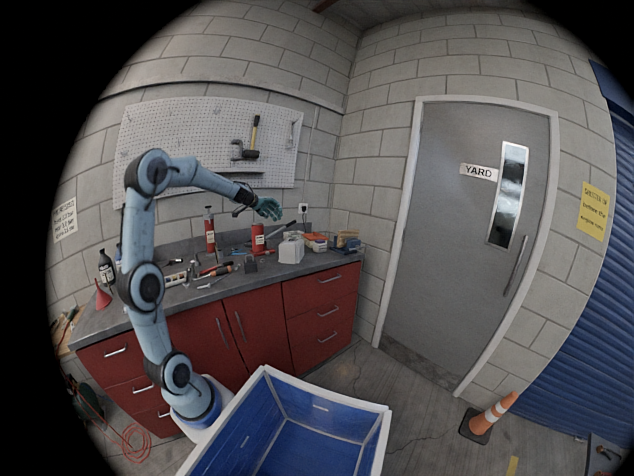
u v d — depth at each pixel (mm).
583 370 493
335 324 1217
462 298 996
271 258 885
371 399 1099
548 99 286
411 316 1273
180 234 701
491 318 891
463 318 1014
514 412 865
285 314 851
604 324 404
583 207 400
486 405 960
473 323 974
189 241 753
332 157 1346
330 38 612
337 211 1511
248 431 411
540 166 513
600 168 240
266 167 967
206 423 278
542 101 321
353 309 1323
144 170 124
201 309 500
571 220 474
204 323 520
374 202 1247
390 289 1331
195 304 465
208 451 208
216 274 616
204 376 440
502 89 445
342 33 617
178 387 231
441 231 994
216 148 655
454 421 922
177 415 230
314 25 435
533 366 716
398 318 1355
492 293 866
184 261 684
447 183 889
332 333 1229
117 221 300
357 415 512
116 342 178
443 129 785
